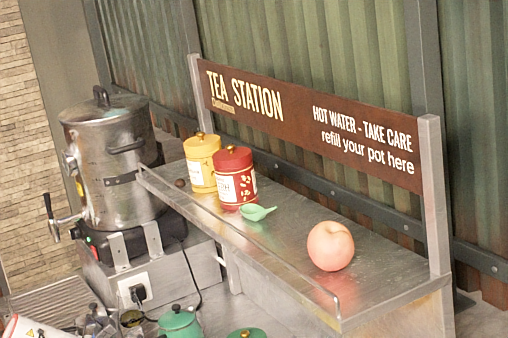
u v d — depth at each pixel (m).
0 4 3.523
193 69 1.849
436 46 1.282
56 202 3.878
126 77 3.039
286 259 1.309
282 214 1.493
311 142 1.447
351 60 1.589
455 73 1.297
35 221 3.844
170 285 2.065
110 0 2.930
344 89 1.620
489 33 1.196
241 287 2.064
